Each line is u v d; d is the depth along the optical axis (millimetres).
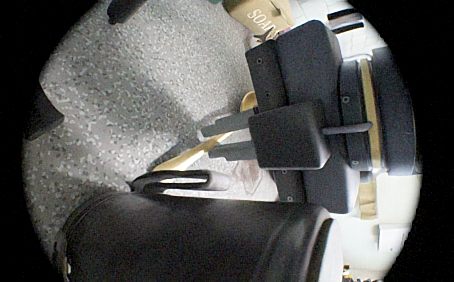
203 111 207
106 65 124
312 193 106
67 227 84
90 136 113
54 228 90
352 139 76
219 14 256
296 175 110
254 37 331
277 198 358
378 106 66
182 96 183
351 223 2321
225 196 224
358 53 776
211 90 222
